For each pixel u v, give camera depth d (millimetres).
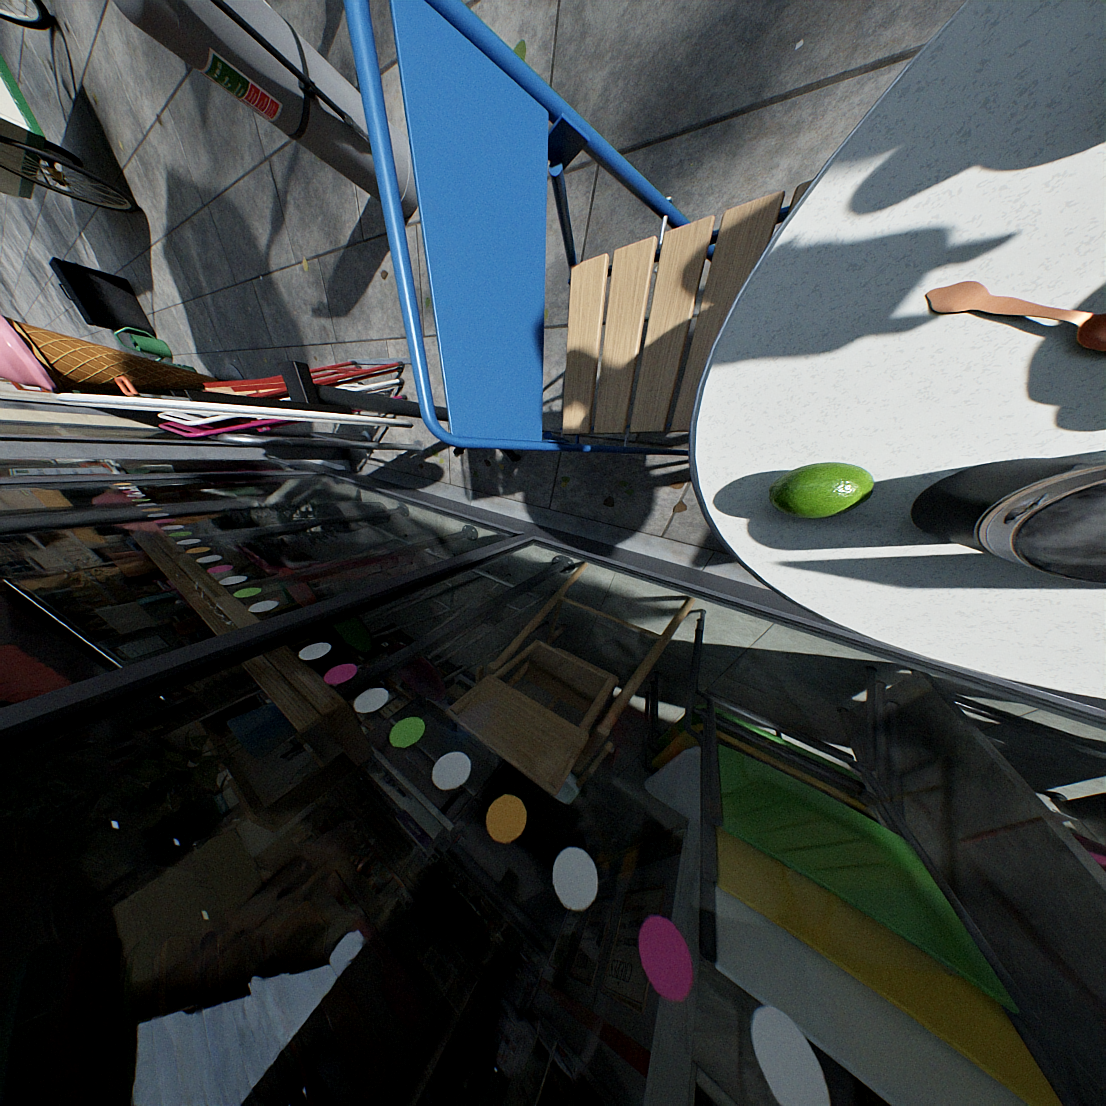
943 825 585
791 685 1052
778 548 279
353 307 1341
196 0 559
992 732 807
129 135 1644
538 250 332
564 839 3256
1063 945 402
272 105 700
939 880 435
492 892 3673
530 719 626
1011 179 150
